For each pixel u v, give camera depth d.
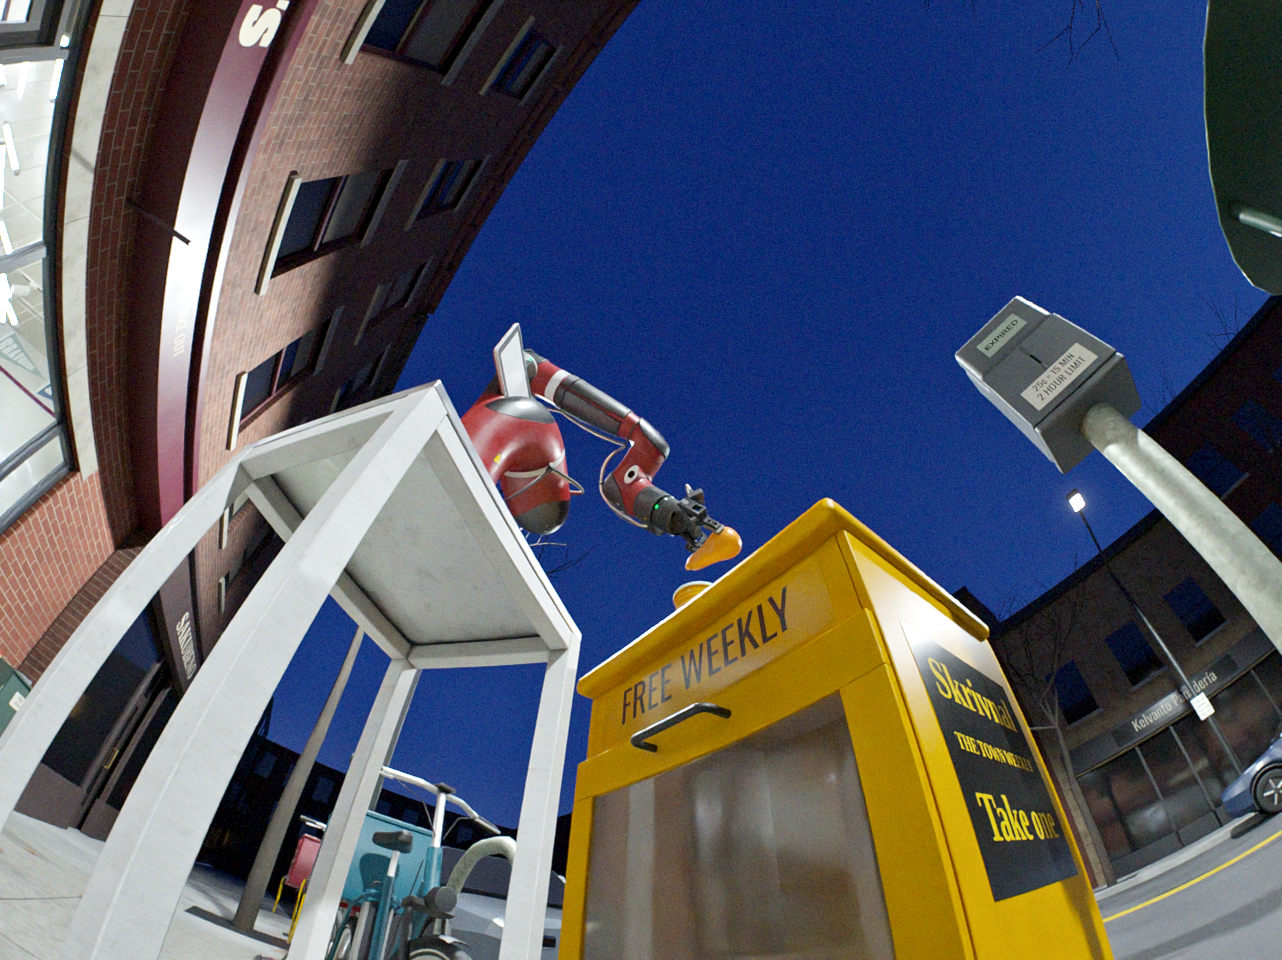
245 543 6.108
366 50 2.526
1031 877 0.261
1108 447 0.498
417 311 8.932
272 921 4.167
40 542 2.005
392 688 0.666
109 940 0.076
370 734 0.600
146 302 2.136
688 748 0.469
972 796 0.289
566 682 0.625
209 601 5.464
